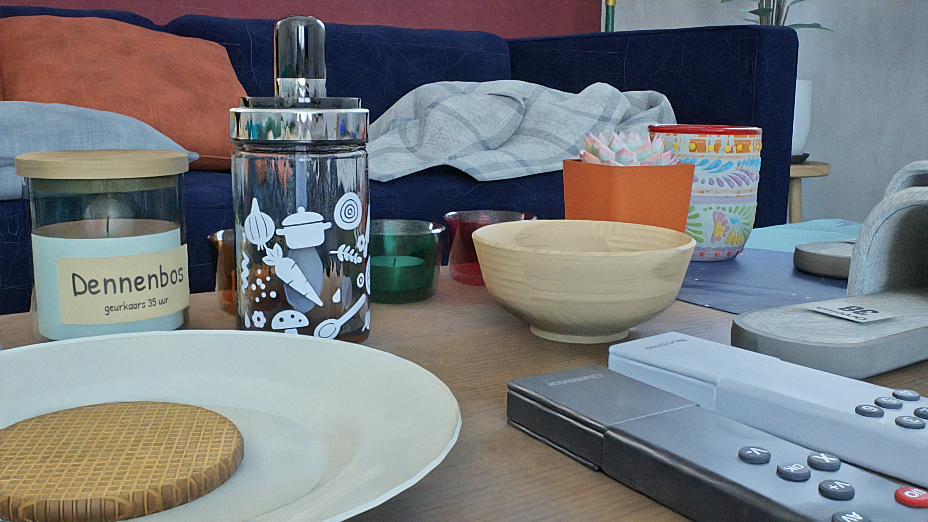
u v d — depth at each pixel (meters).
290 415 0.326
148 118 1.271
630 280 0.419
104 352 0.356
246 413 0.331
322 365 0.348
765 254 0.718
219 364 0.355
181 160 0.440
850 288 0.490
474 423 0.338
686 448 0.270
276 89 0.424
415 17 2.203
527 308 0.436
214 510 0.252
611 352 0.381
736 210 0.657
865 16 1.886
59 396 0.326
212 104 1.343
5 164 0.899
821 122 1.998
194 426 0.296
